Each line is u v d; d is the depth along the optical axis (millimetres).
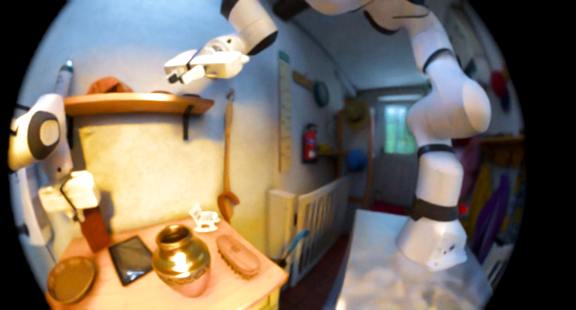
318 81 1094
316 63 1060
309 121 1026
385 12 148
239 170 649
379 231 309
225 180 579
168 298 157
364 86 1868
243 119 632
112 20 146
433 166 166
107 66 214
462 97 73
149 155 382
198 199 523
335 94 1385
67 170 115
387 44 794
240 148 640
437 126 152
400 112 1776
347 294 154
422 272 131
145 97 254
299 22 807
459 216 501
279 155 828
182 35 365
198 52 220
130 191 341
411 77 1164
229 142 564
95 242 182
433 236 145
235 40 264
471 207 303
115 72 243
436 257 133
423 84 1184
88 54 140
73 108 132
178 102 325
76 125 181
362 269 199
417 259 162
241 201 674
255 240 766
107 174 282
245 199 689
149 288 162
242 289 212
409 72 1080
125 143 319
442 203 143
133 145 340
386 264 191
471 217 284
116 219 300
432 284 94
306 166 1052
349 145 1310
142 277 181
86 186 155
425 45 118
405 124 1736
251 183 706
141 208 369
